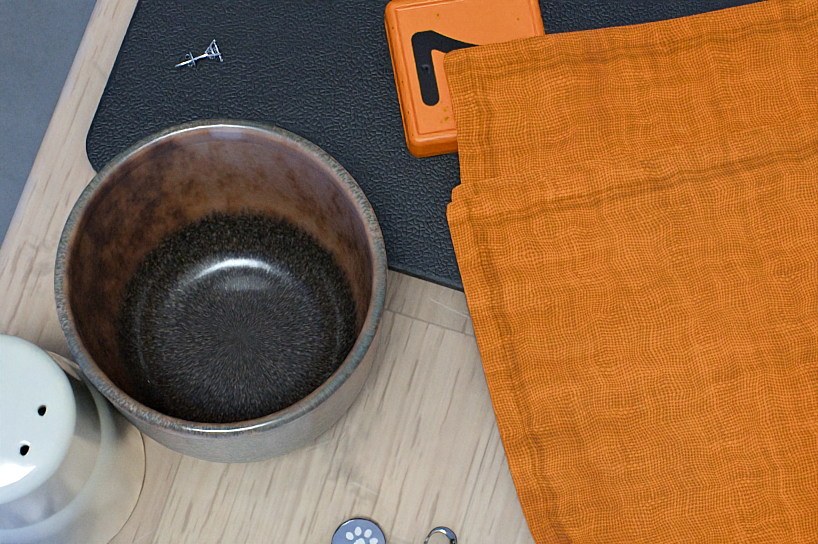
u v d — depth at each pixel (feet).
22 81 4.493
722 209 1.829
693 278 1.811
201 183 1.706
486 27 1.843
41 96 4.484
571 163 1.827
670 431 1.783
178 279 1.801
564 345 1.795
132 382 1.738
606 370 1.792
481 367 1.815
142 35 1.881
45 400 1.527
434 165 1.851
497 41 1.840
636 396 1.789
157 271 1.787
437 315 1.828
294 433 1.603
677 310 1.801
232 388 1.779
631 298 1.803
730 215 1.828
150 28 1.883
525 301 1.802
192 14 1.888
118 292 1.743
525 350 1.796
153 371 1.774
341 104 1.866
